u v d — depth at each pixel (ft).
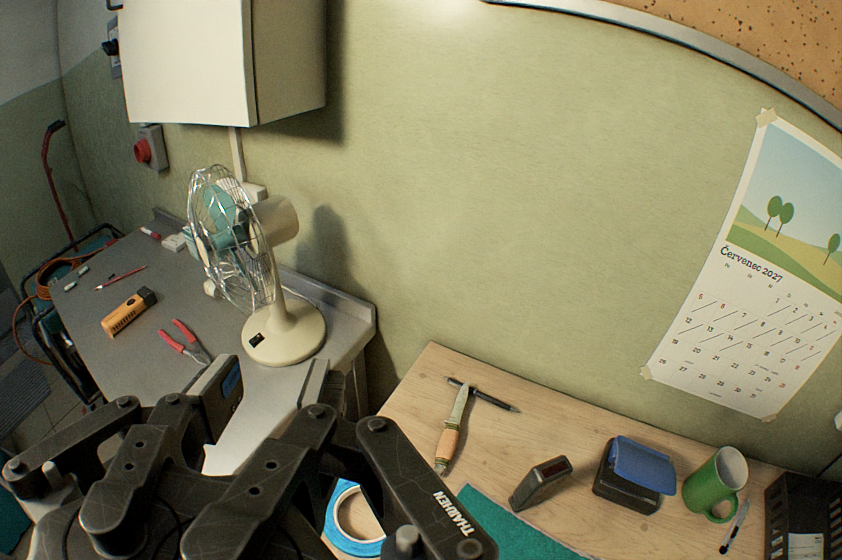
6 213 3.525
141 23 1.269
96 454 0.234
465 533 0.199
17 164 3.466
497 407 1.811
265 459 0.240
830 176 0.636
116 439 3.534
